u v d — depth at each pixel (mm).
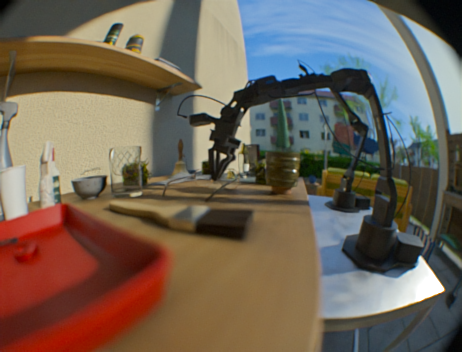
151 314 66
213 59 1089
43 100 224
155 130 730
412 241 146
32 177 258
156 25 512
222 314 70
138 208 211
